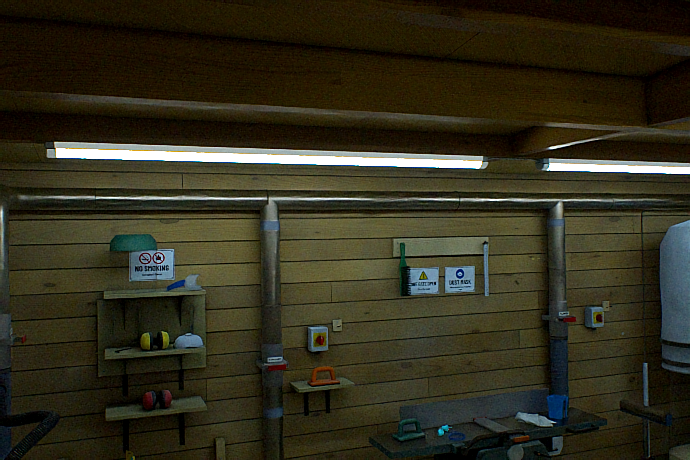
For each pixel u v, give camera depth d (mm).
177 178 3082
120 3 1411
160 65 1558
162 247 3050
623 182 4087
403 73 1798
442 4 1297
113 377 2960
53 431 2865
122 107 2140
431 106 1828
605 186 4034
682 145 3204
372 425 3428
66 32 1483
